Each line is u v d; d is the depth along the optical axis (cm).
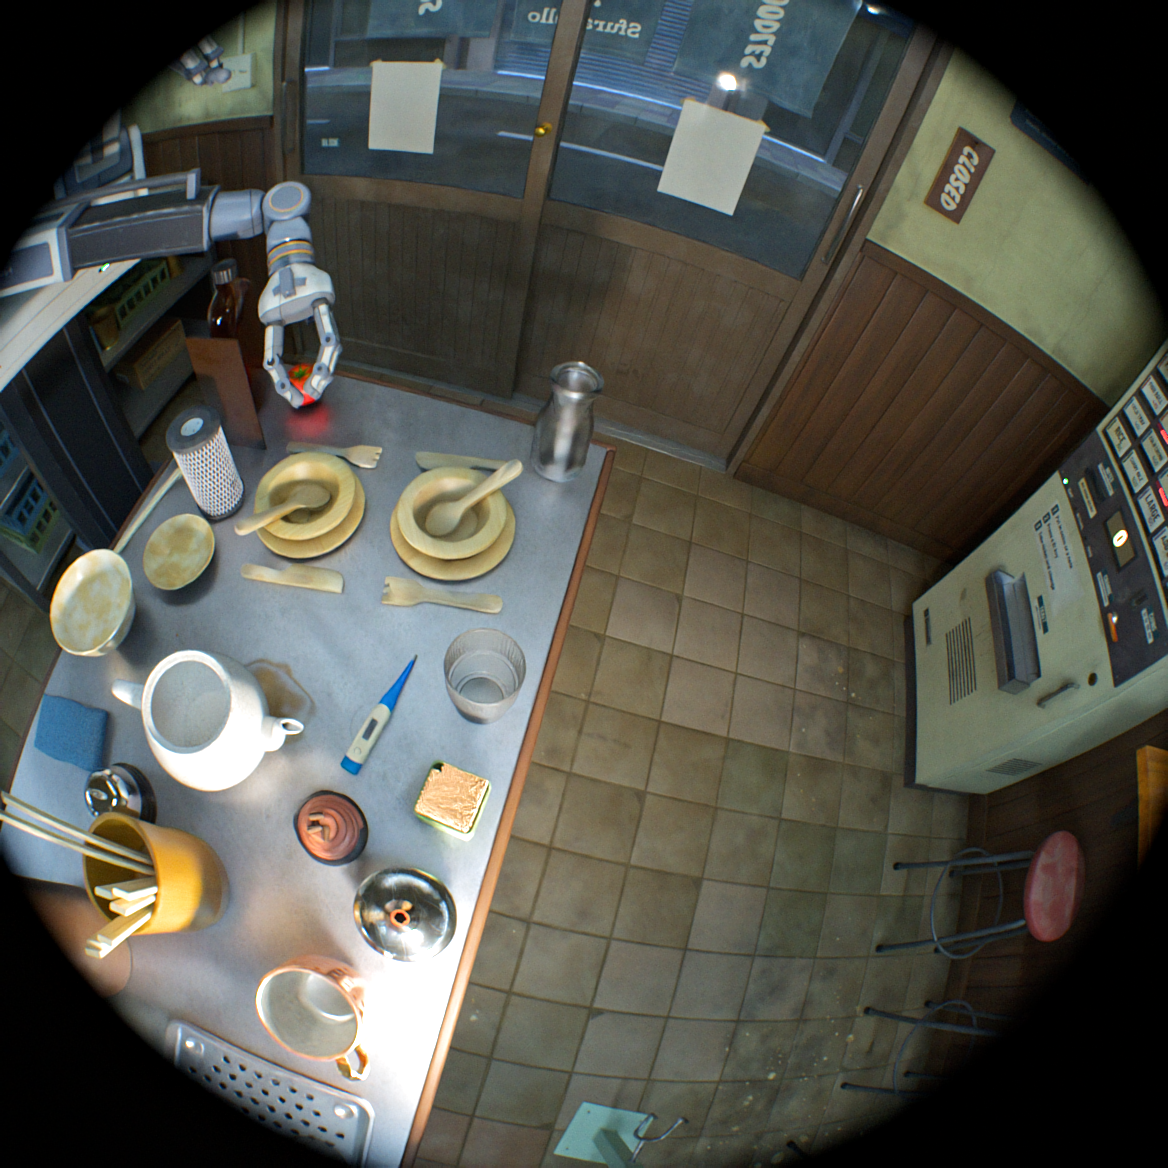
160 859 28.0
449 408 71.0
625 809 137.3
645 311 164.6
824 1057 102.5
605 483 69.2
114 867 30.3
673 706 154.2
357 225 150.4
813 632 174.8
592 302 166.3
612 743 146.0
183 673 45.4
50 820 24.1
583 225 143.4
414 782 47.8
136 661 46.6
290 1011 31.7
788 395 167.5
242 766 40.8
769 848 136.7
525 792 135.4
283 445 63.7
